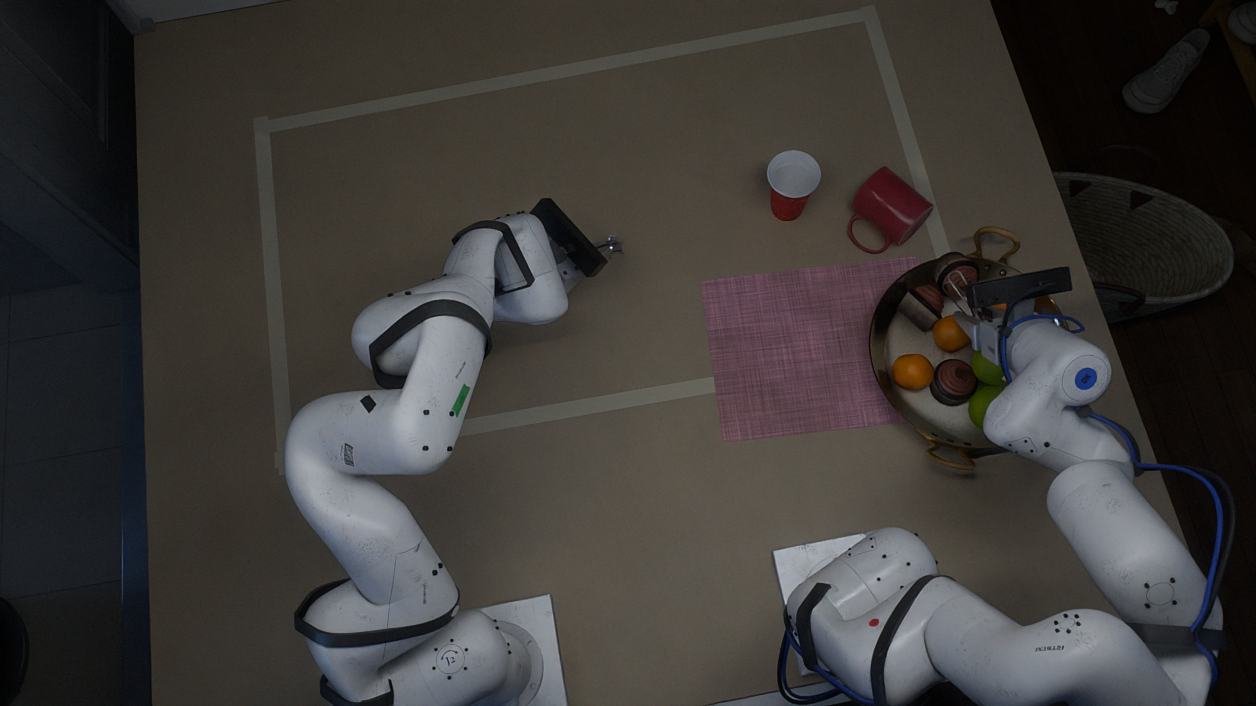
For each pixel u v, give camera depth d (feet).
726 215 5.343
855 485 4.860
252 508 4.903
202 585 4.790
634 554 4.782
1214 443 7.485
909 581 3.667
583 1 5.807
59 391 7.862
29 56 6.802
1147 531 3.047
